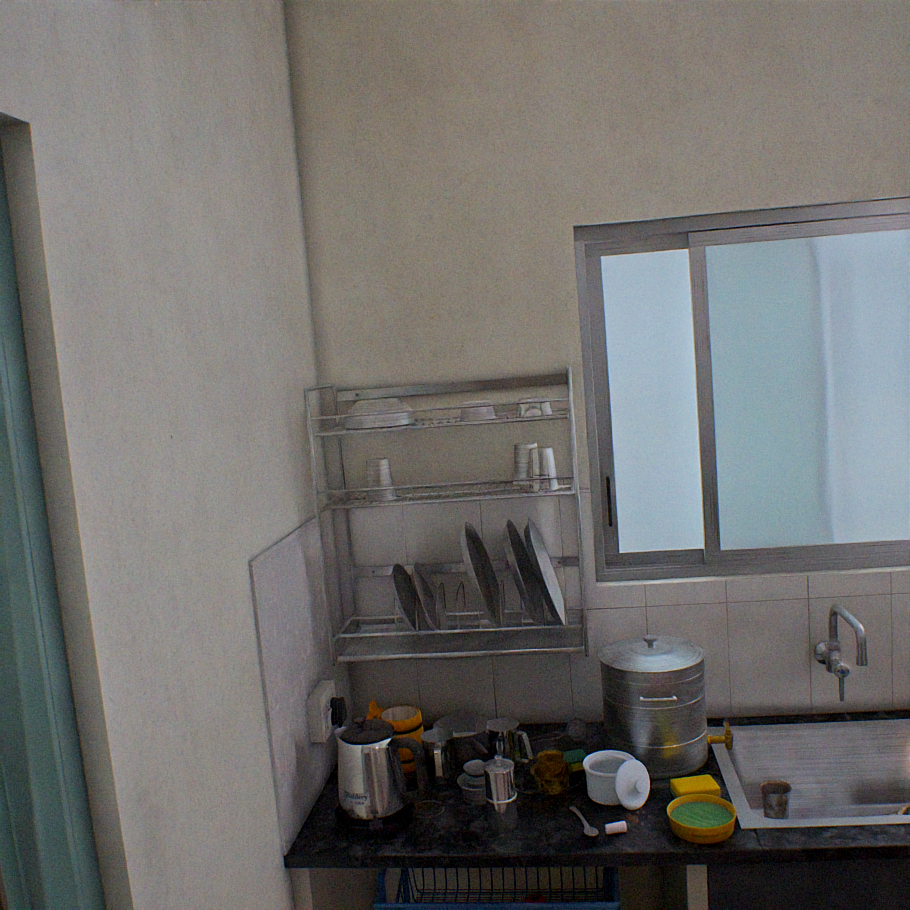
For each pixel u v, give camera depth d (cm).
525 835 178.8
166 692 134.1
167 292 143.9
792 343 218.9
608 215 215.4
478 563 221.7
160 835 128.6
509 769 179.8
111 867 118.9
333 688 209.0
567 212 216.5
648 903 235.6
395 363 226.1
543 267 218.8
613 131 212.9
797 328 218.3
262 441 184.3
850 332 216.9
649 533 232.3
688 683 196.1
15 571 108.6
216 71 171.0
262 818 169.1
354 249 223.9
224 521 161.3
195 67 160.8
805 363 219.1
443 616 223.6
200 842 141.6
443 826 184.9
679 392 227.0
